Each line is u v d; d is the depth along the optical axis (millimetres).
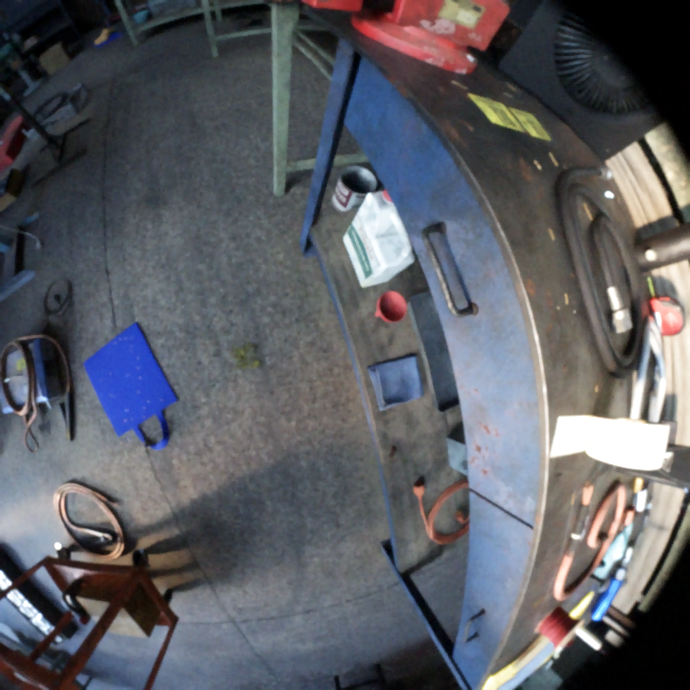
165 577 930
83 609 598
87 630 887
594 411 118
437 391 750
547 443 120
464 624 258
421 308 767
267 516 949
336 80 275
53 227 1049
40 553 935
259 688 843
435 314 765
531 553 117
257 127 1057
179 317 1002
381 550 925
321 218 791
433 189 237
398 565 724
